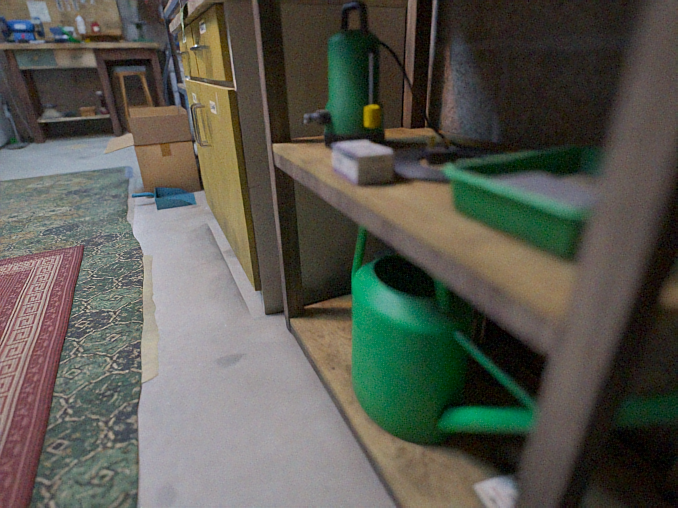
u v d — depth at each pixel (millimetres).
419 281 785
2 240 1649
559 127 688
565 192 365
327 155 711
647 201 205
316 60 913
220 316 1124
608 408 275
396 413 667
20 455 718
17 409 816
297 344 1004
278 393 856
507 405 749
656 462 654
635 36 554
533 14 687
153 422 793
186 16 1035
